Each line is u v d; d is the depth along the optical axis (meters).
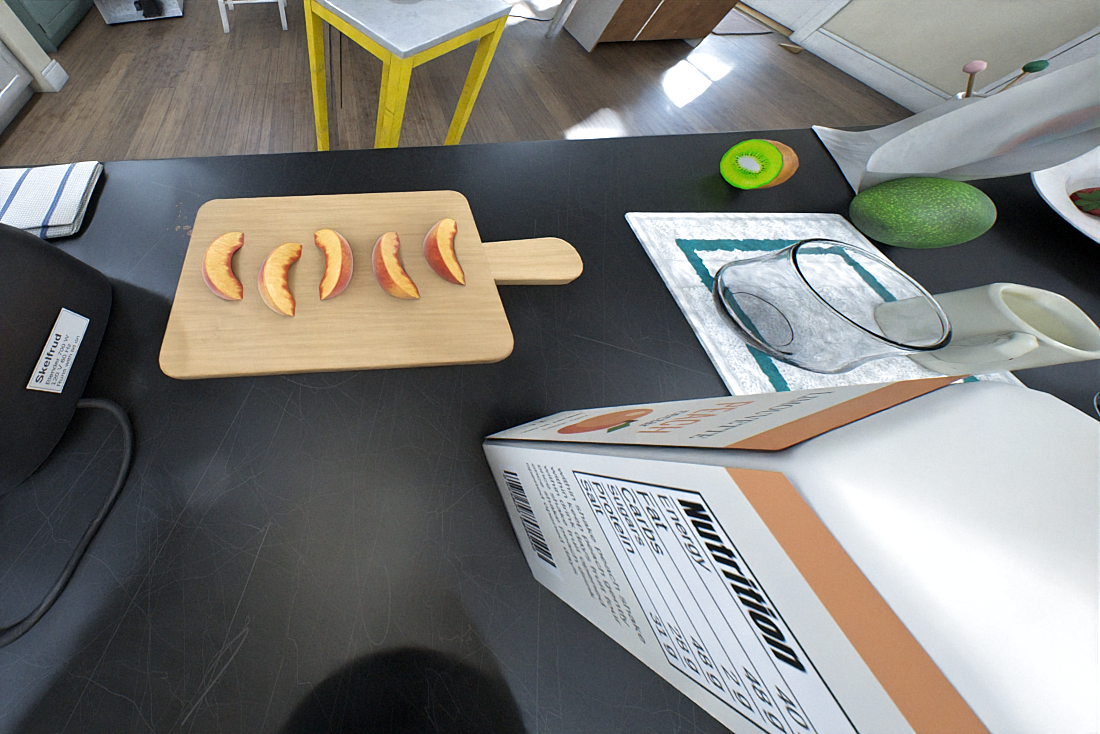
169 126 1.800
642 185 0.378
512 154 0.407
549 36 2.351
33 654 0.180
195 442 0.236
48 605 0.188
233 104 1.914
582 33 2.291
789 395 0.113
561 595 0.168
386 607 0.190
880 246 0.330
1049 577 0.052
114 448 0.234
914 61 1.865
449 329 0.265
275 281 0.274
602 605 0.139
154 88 2.007
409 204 0.340
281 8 2.314
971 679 0.054
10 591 0.194
